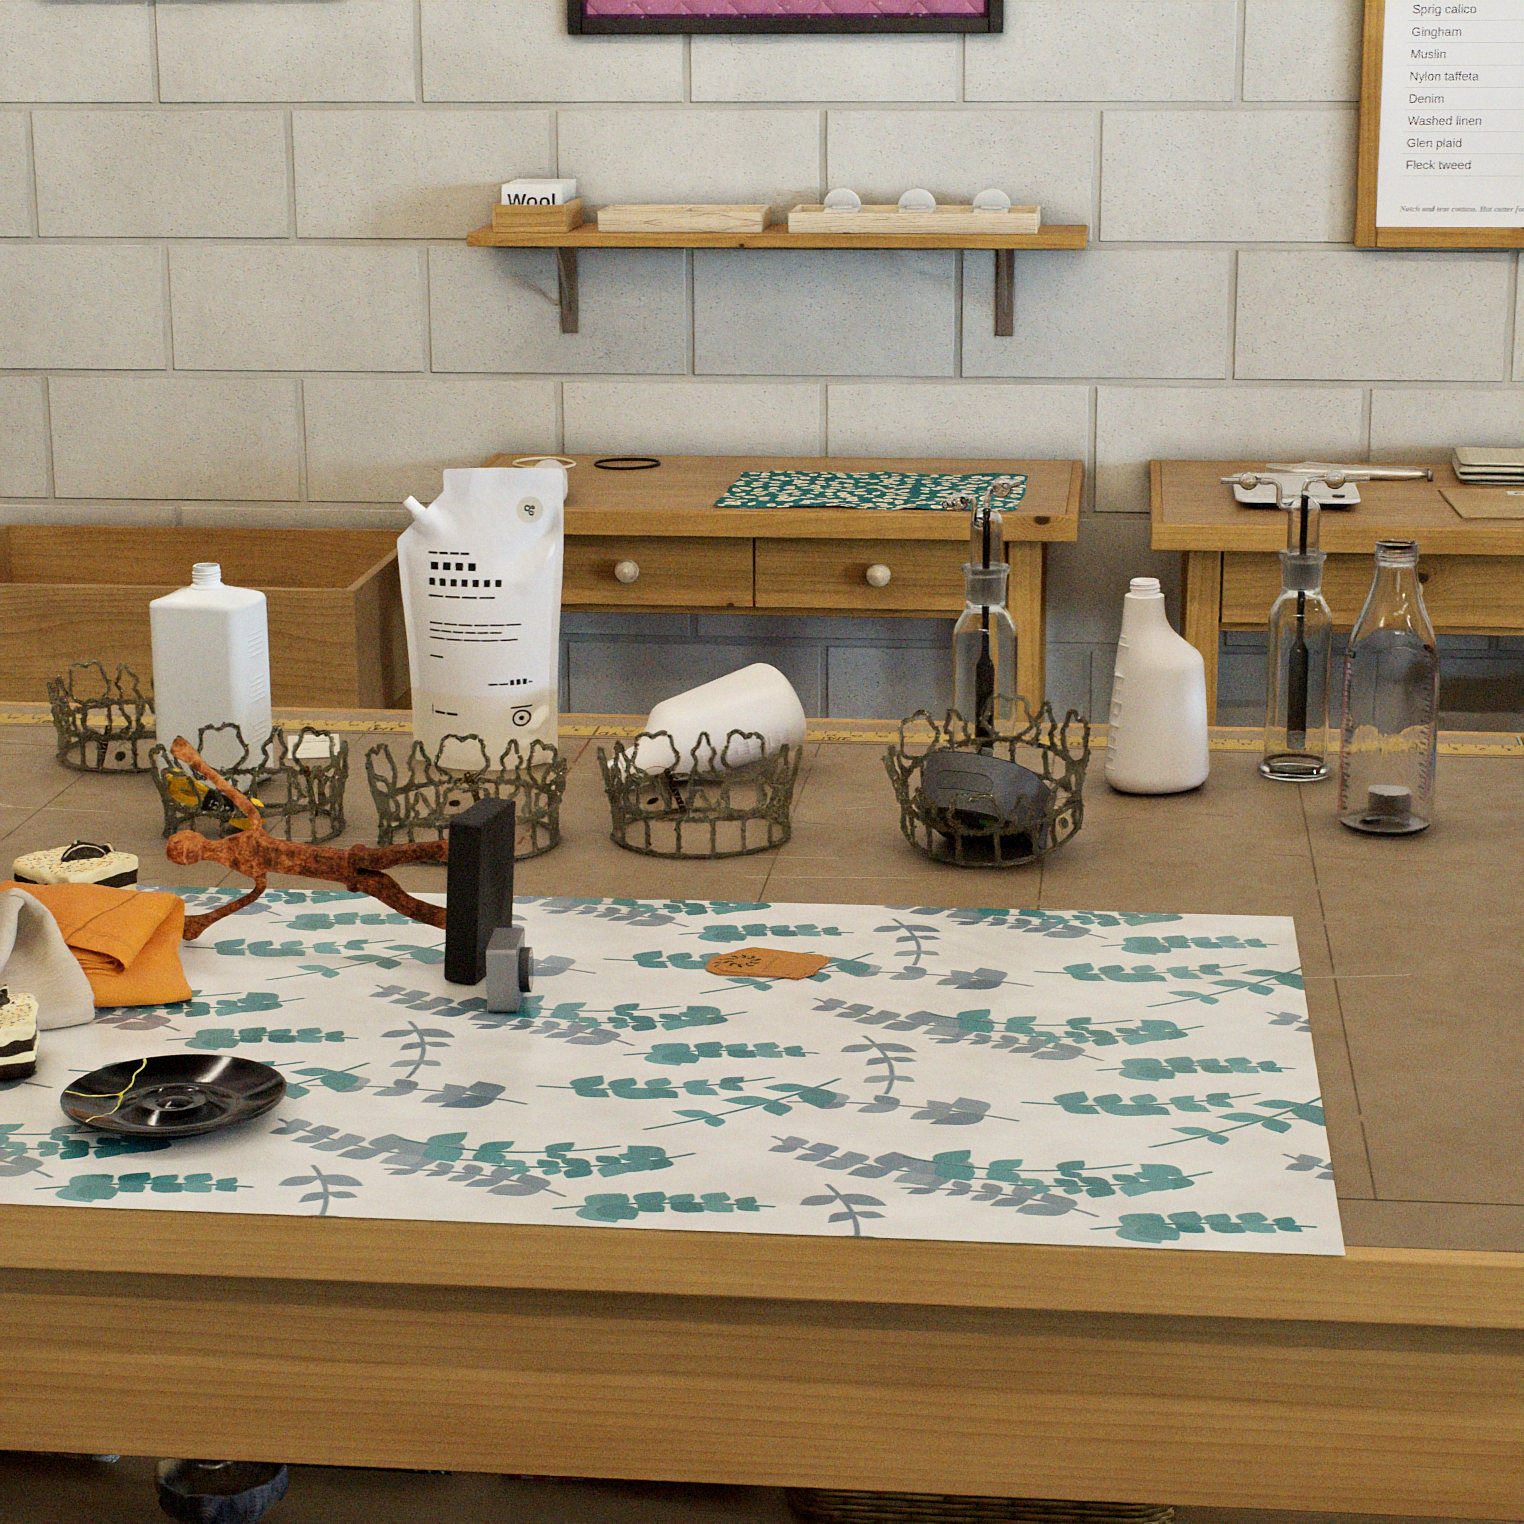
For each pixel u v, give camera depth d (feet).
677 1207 6.570
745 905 8.613
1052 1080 7.284
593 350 16.064
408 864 9.031
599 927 8.430
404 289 16.097
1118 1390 6.651
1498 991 7.888
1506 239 15.354
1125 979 7.983
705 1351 6.735
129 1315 6.867
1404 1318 6.339
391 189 15.978
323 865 8.122
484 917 7.958
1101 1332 6.623
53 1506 10.058
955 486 15.127
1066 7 15.390
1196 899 8.655
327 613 14.869
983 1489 6.742
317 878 8.142
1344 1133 6.963
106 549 16.510
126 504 16.549
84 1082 7.159
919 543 14.645
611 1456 6.821
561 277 15.791
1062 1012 7.742
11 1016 7.358
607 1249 6.496
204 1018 7.740
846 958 8.161
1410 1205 6.567
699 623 16.354
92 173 16.129
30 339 16.378
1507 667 15.939
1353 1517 9.933
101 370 16.387
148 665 15.032
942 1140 6.926
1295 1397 6.611
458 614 9.963
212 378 16.327
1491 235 15.358
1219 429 15.808
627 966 8.110
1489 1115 7.063
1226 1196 6.609
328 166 15.985
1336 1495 6.655
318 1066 7.405
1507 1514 6.622
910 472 15.555
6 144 16.141
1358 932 8.360
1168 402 15.803
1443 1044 7.515
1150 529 14.551
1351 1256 6.324
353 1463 6.894
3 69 16.047
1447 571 14.234
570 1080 7.304
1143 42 15.391
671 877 8.889
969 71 15.515
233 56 15.901
